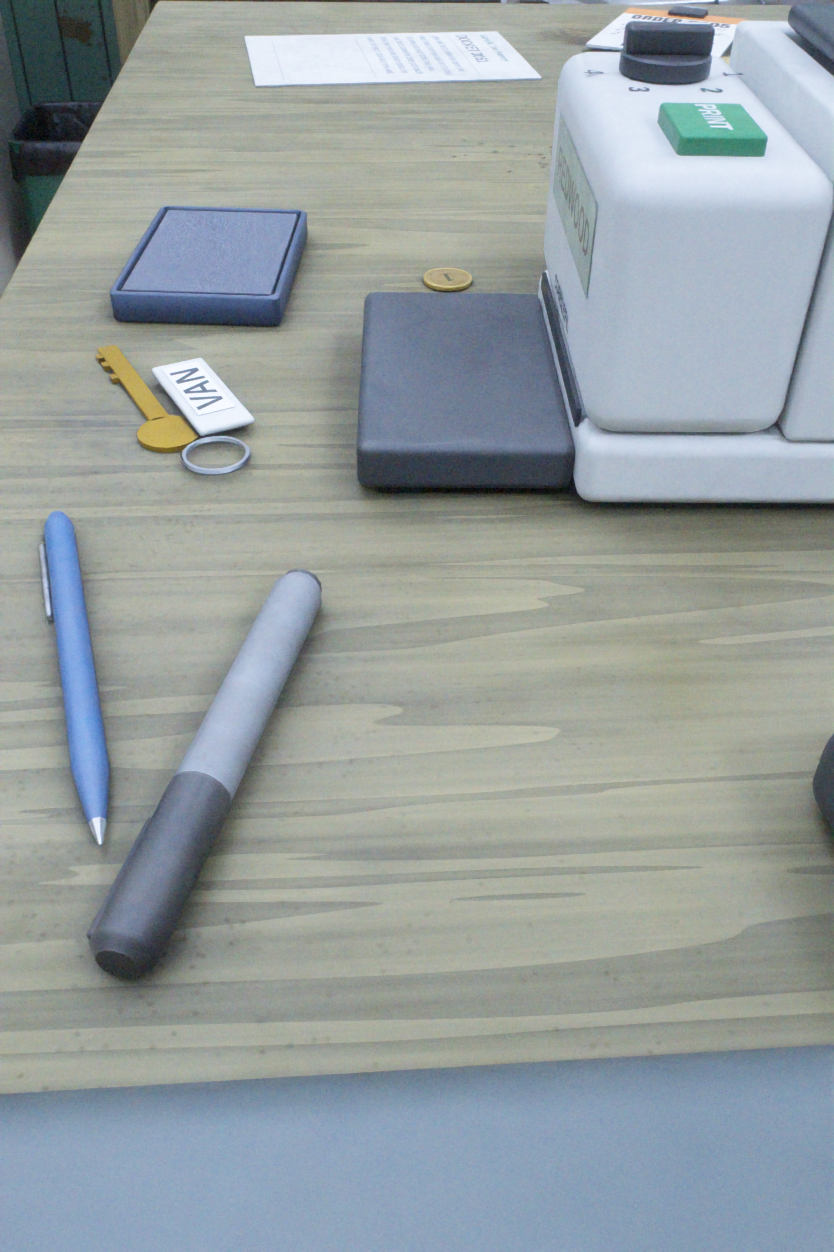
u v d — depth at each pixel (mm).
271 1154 65
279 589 325
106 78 2528
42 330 486
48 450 409
